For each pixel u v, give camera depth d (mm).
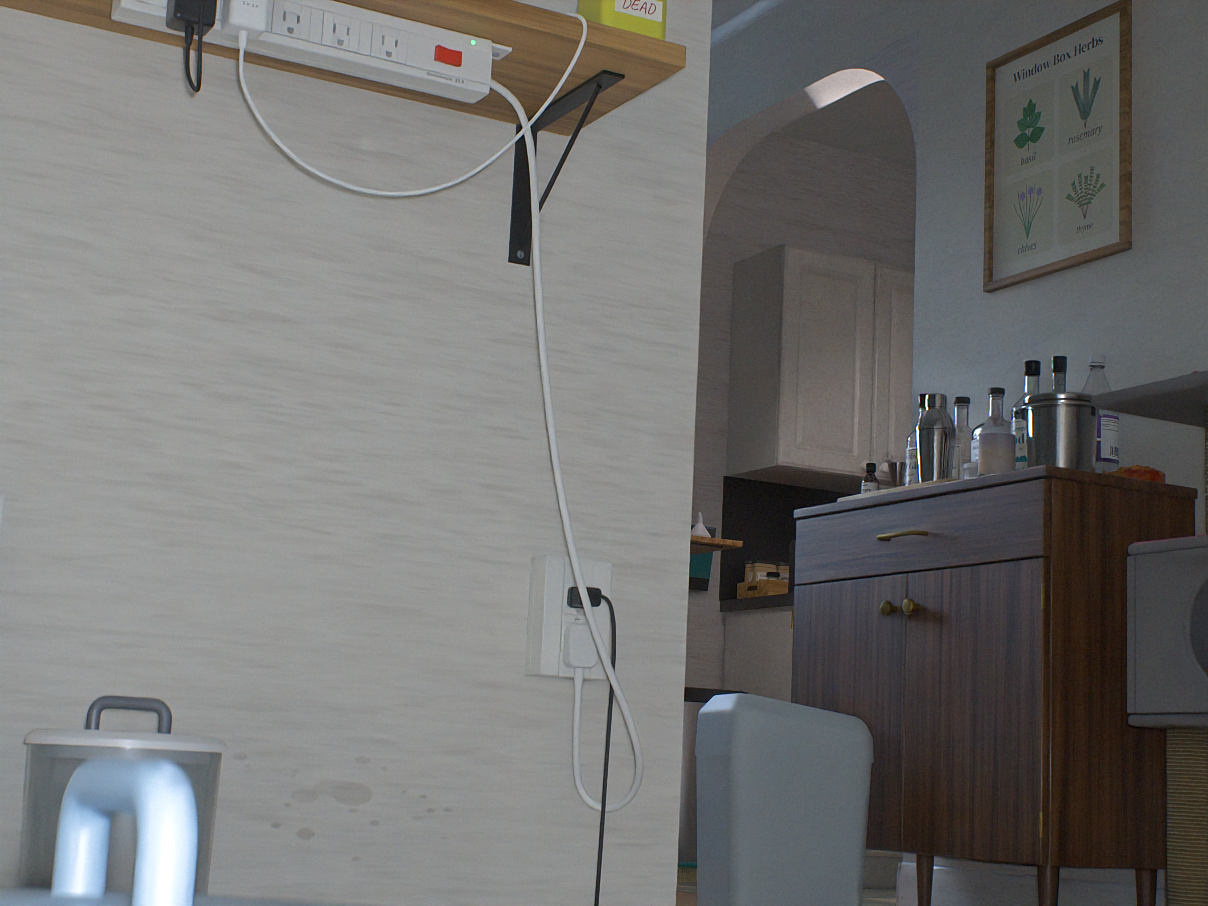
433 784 1812
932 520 3698
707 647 6335
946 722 3584
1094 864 3368
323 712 1768
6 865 1613
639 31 1767
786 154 6759
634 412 1974
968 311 4302
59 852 430
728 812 3540
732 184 6627
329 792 1761
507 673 1865
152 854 369
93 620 1675
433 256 1884
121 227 1733
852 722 3620
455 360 1881
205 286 1765
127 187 1741
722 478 6450
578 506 1928
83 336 1703
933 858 4077
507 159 1939
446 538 1852
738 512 6454
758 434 6305
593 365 1957
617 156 2004
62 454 1681
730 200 6614
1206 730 2994
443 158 1903
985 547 3547
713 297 6527
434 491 1852
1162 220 3790
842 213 6848
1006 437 3619
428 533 1843
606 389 1961
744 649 6221
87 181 1723
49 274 1696
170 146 1766
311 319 1812
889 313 6480
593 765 1898
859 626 3866
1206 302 3656
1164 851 3452
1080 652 3415
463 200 1908
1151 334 3777
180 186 1766
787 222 6722
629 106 2020
